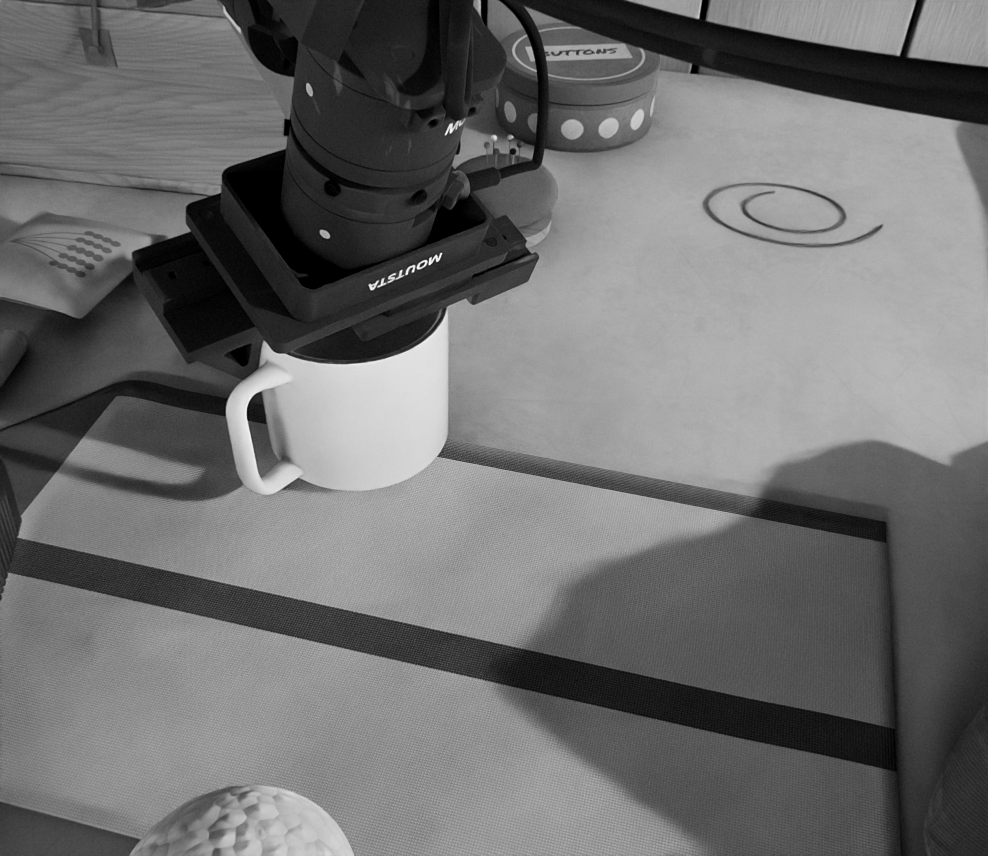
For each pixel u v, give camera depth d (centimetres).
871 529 44.1
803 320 55.9
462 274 40.0
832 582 41.8
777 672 38.6
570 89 66.7
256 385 39.5
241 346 39.7
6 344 50.6
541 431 48.7
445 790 34.7
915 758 36.3
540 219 61.6
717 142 71.3
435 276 39.2
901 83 14.3
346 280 35.8
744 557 42.7
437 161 33.5
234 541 42.9
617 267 59.3
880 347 54.2
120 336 53.5
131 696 37.2
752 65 16.4
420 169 33.1
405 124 30.6
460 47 24.1
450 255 38.9
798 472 47.0
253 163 37.4
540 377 51.7
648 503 44.9
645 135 71.9
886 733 36.7
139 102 60.5
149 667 38.2
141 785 34.6
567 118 68.1
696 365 52.7
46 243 55.5
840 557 42.9
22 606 40.2
